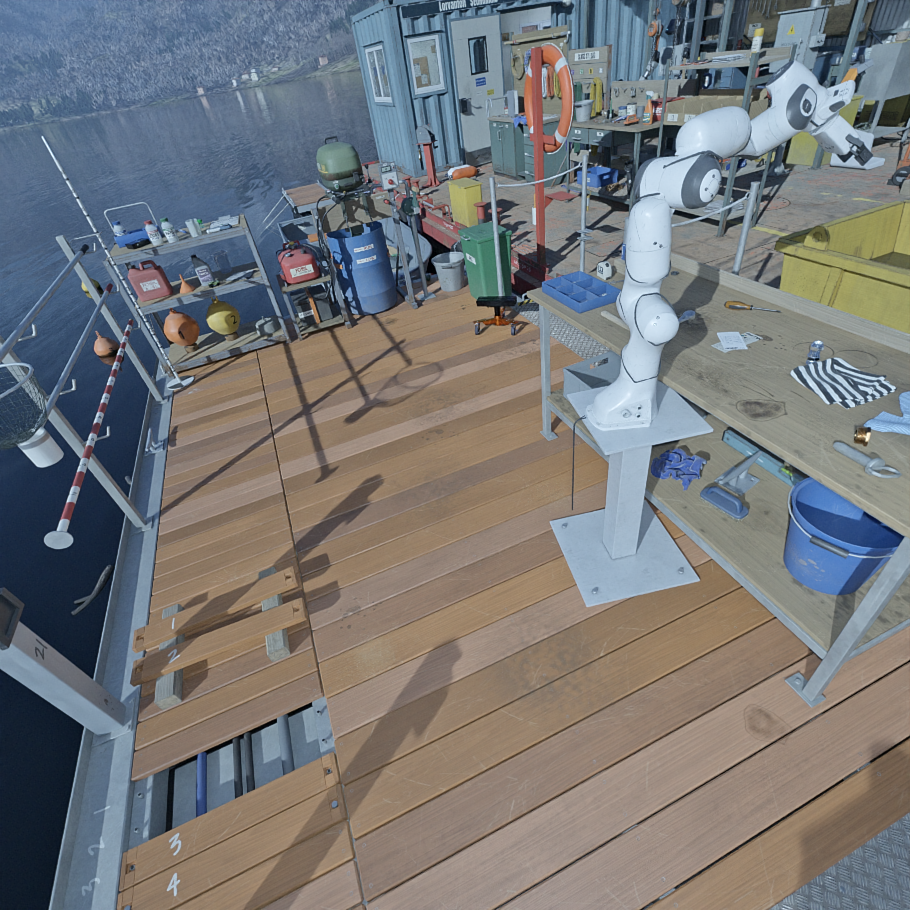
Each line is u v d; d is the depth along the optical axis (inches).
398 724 64.22
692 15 363.87
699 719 59.90
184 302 143.81
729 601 71.21
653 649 67.32
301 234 319.88
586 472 95.83
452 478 99.71
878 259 110.87
